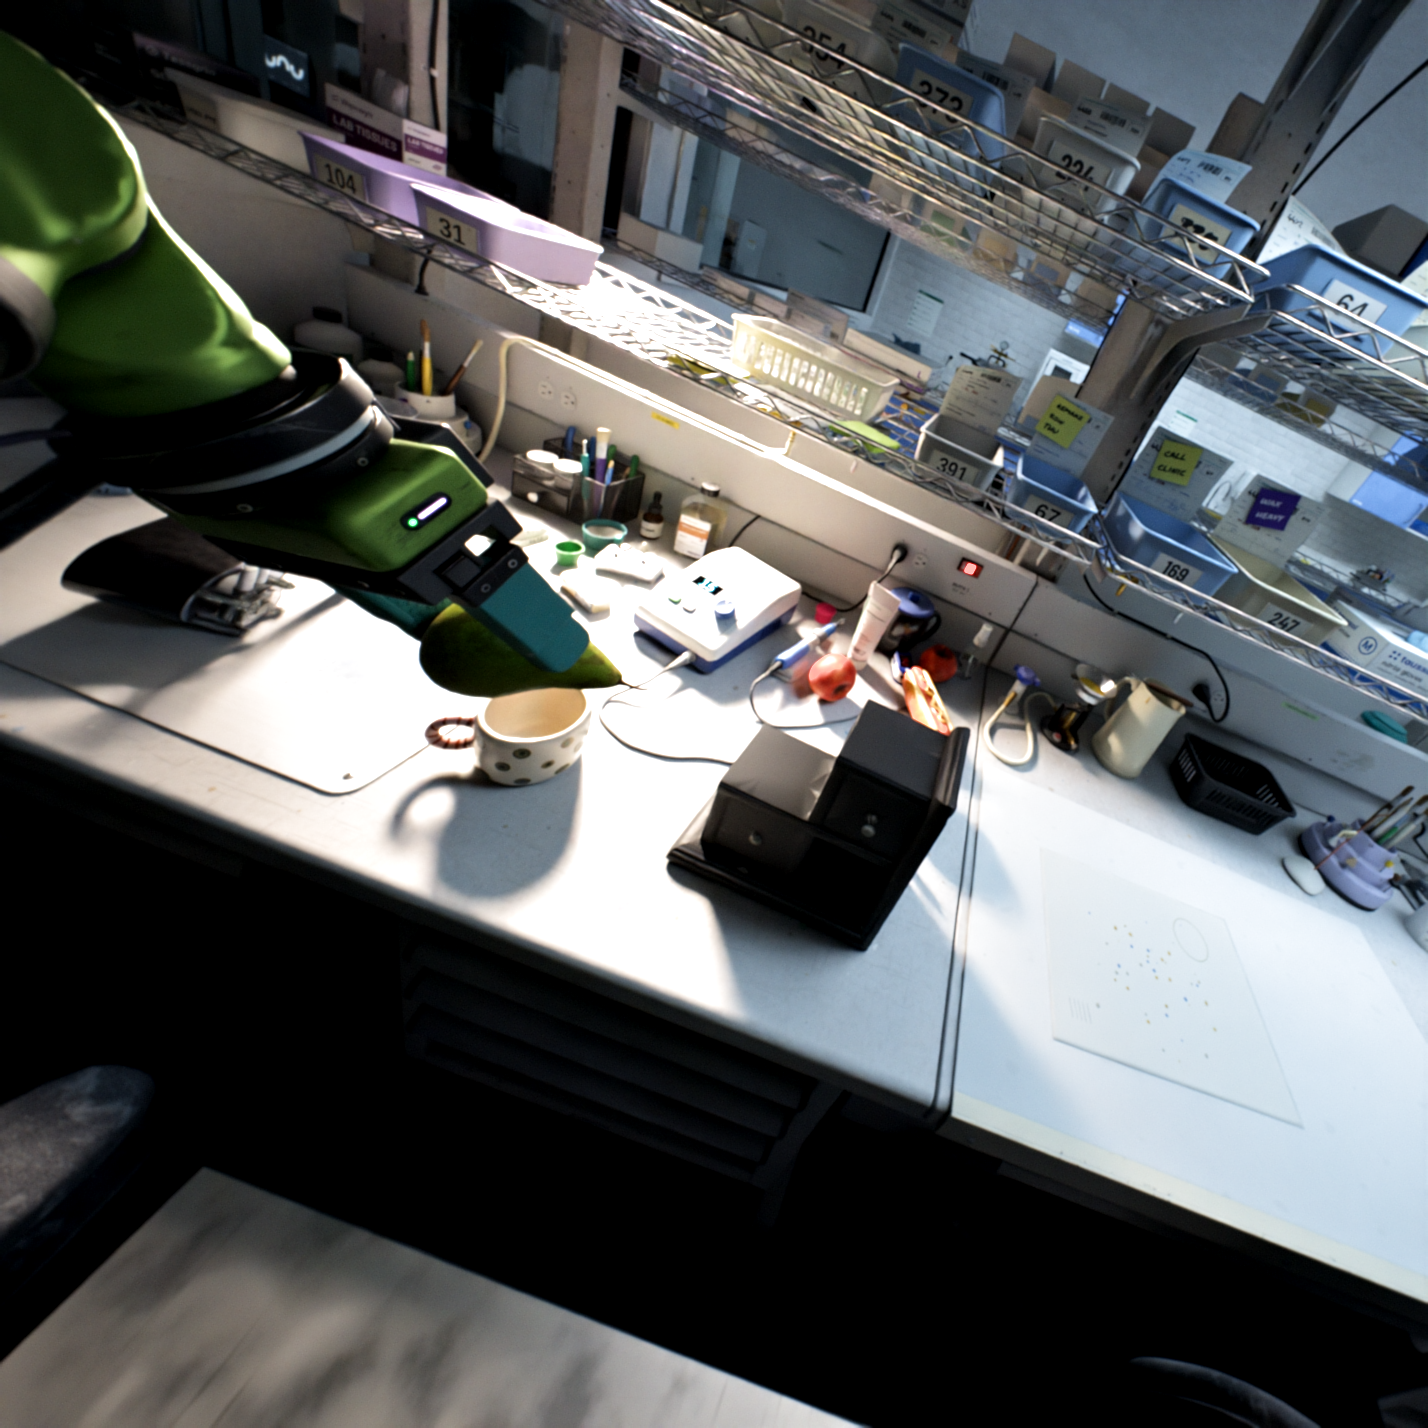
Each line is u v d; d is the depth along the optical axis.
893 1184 0.908
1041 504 0.643
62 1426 0.270
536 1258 0.734
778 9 0.537
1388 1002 0.730
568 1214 0.774
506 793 0.501
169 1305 0.305
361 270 0.881
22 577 0.484
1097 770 0.914
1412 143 1.738
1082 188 0.515
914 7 1.092
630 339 0.642
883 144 0.628
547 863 0.467
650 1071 0.532
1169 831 0.855
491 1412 0.316
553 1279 0.726
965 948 0.556
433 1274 0.345
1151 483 0.804
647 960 0.438
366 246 0.889
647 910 0.468
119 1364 0.287
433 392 0.880
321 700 0.501
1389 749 1.000
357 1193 0.720
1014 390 0.757
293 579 0.594
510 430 0.976
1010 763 0.827
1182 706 0.894
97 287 0.139
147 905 0.857
